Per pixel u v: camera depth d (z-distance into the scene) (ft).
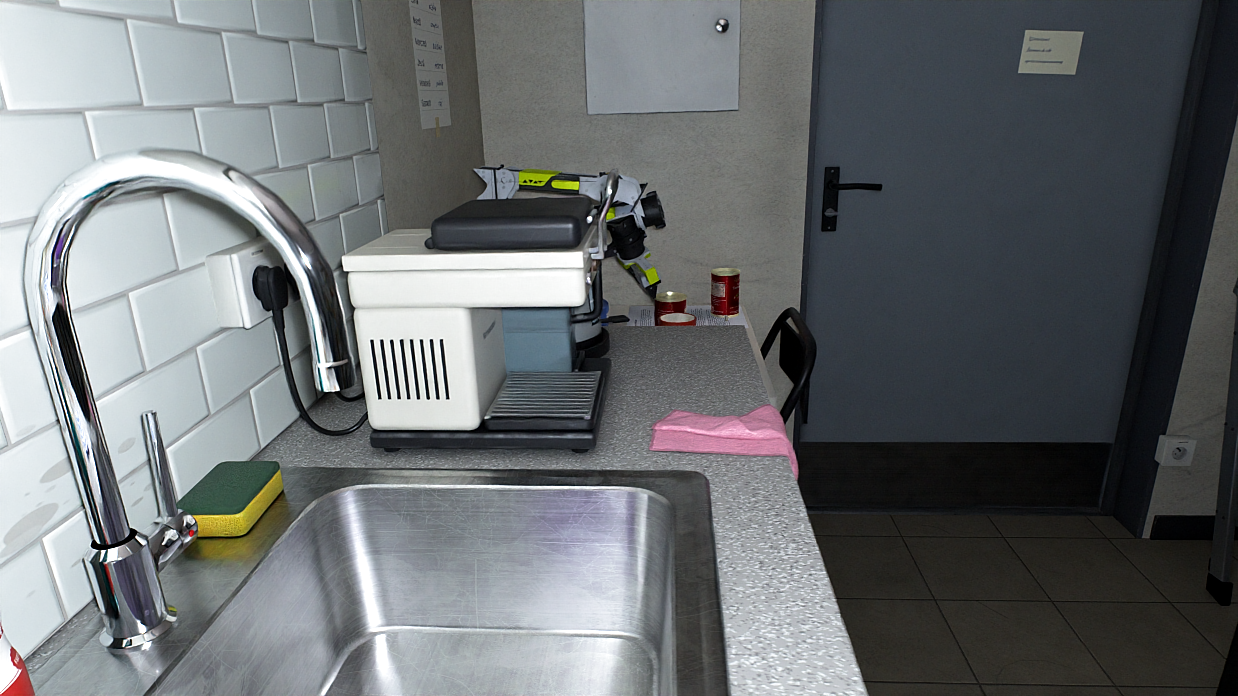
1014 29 6.293
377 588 2.666
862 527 7.544
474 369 2.686
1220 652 5.710
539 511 2.547
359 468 2.679
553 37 6.104
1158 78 6.332
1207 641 5.829
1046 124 6.518
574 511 2.538
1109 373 7.202
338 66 3.545
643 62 5.652
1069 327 7.084
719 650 1.748
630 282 6.727
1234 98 5.880
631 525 2.531
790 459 2.877
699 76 5.656
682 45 5.594
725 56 5.598
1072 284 6.951
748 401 3.186
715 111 6.202
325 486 2.571
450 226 2.506
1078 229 6.786
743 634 1.817
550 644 2.609
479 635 2.663
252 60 2.803
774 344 6.819
